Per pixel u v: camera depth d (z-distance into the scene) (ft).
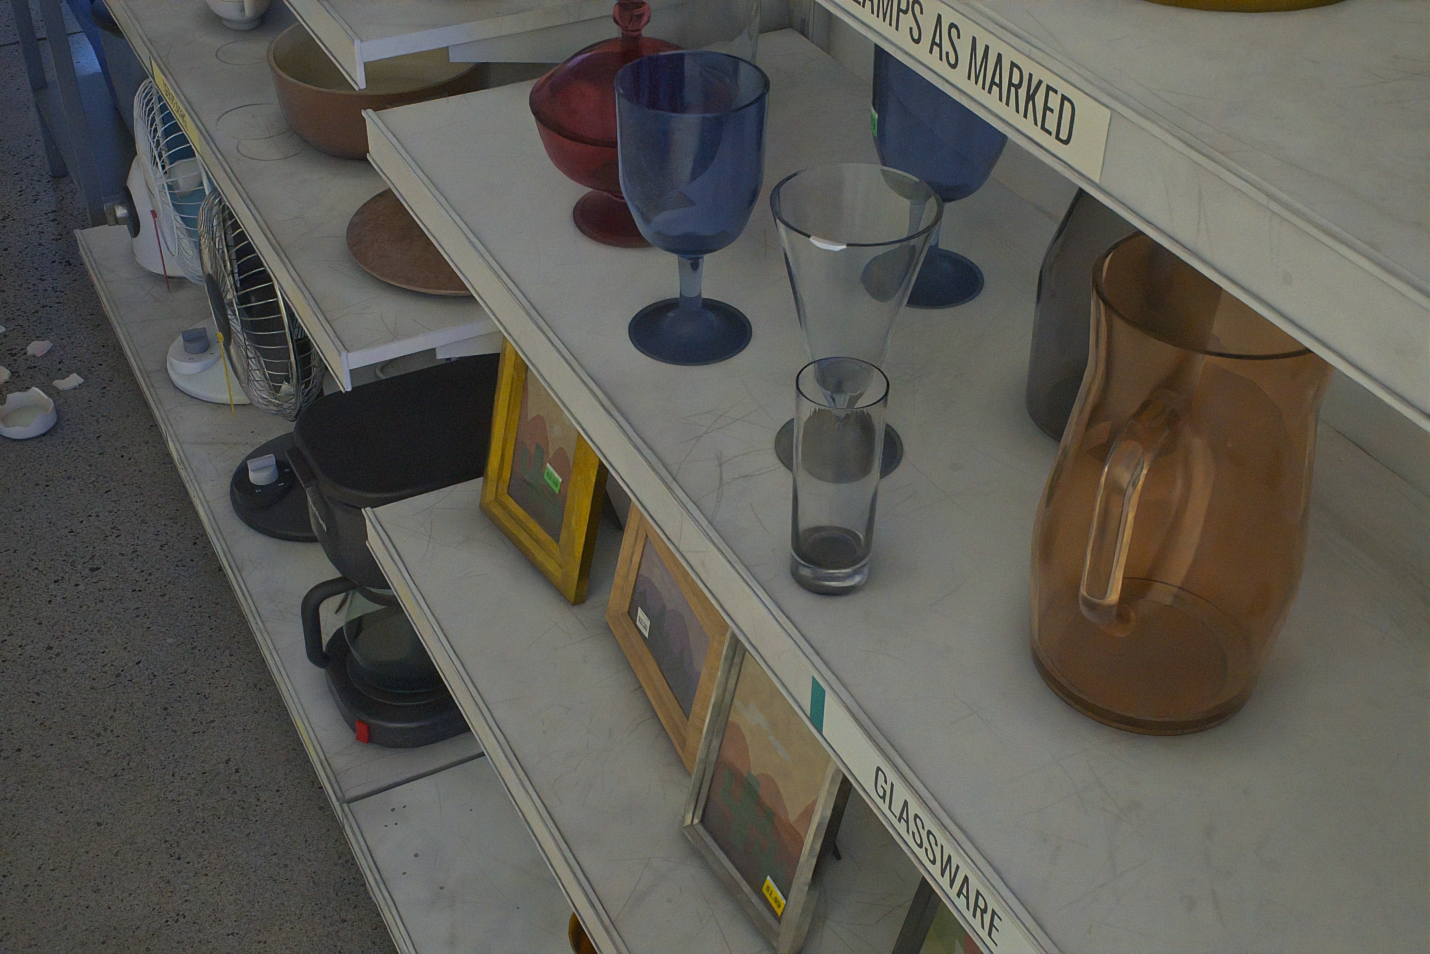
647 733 4.180
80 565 7.084
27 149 9.957
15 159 9.858
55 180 9.668
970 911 2.418
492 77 5.906
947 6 2.219
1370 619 2.790
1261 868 2.384
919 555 2.902
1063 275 3.625
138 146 6.916
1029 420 3.212
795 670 2.748
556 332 3.428
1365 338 1.732
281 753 6.278
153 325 7.605
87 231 8.245
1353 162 1.874
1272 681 2.675
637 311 3.493
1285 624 2.778
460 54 4.258
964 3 2.181
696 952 3.678
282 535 6.432
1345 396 3.280
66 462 7.629
